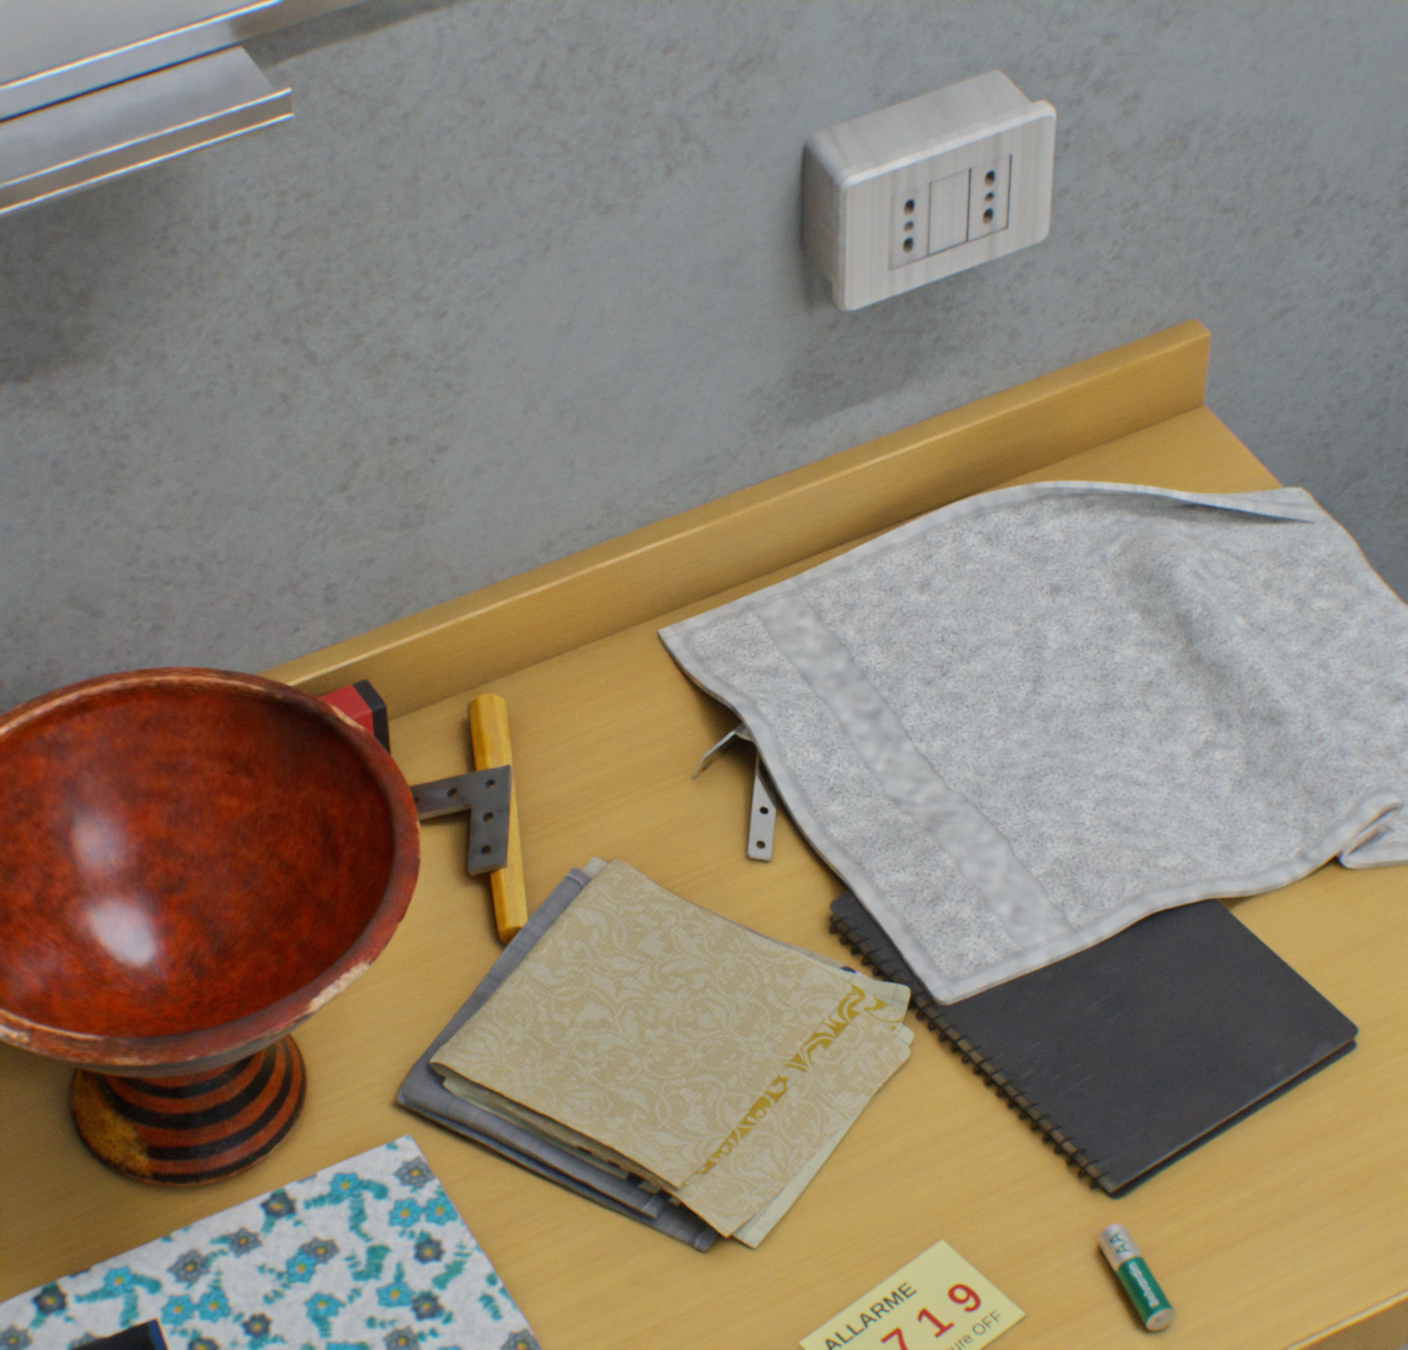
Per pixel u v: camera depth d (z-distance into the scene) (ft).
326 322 6.322
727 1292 6.049
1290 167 7.194
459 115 6.197
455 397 6.553
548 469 6.756
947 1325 5.999
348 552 6.649
